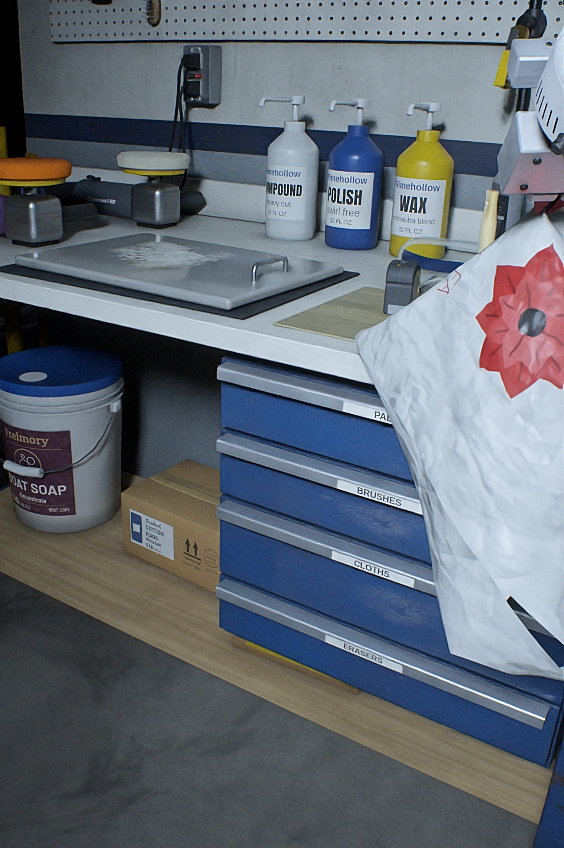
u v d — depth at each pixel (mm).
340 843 1301
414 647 982
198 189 1746
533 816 1136
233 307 995
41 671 1660
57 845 1271
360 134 1384
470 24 1341
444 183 1329
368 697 1351
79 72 1852
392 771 1450
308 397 916
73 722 1530
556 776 948
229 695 1621
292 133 1447
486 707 924
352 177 1385
